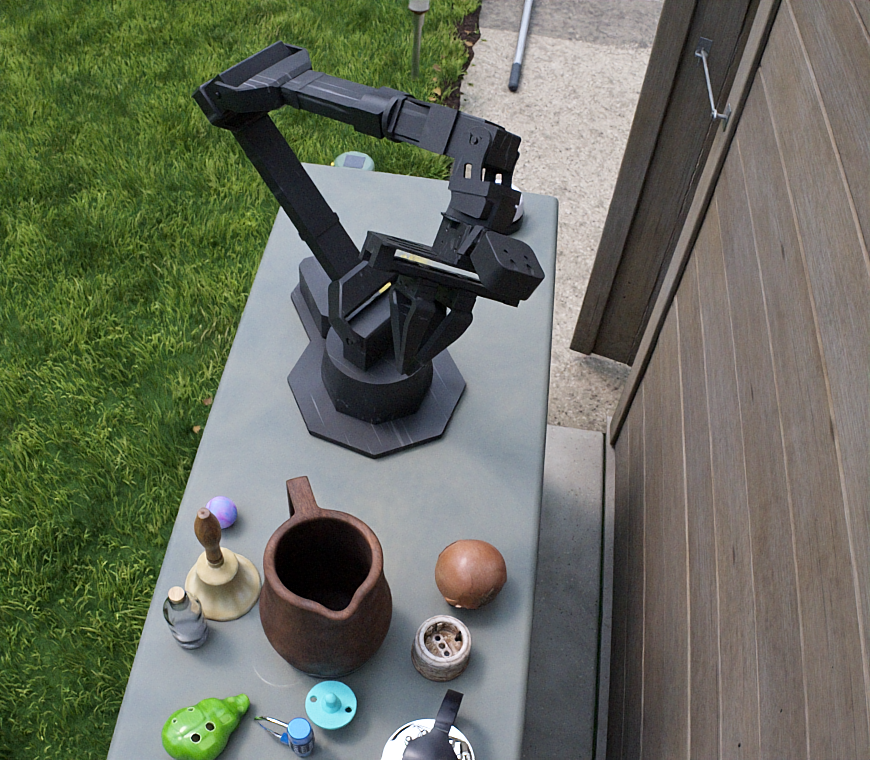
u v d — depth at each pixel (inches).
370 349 41.41
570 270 92.50
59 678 63.63
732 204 51.76
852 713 27.72
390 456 43.50
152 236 91.83
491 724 35.96
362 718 35.76
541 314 49.67
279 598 31.61
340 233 40.77
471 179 30.16
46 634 65.13
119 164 98.14
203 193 94.93
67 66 109.39
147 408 78.98
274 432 43.85
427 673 36.55
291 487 34.45
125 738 34.34
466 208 30.33
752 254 46.87
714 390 51.00
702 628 46.07
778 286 42.13
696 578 48.74
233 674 36.44
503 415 45.41
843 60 36.30
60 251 88.61
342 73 109.66
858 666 28.04
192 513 40.85
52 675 63.71
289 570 36.51
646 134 64.85
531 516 42.04
